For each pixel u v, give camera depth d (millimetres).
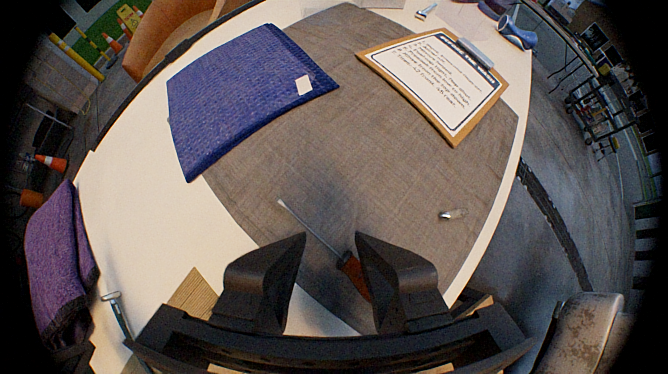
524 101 203
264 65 184
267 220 149
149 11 502
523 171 1002
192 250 141
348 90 182
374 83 186
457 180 162
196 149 158
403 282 63
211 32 220
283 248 96
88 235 133
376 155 165
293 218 150
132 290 125
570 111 1188
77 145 984
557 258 822
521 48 262
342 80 186
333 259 144
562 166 1027
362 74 189
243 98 172
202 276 136
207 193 154
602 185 1024
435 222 152
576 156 1082
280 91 173
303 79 176
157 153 164
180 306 126
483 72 202
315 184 157
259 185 155
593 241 838
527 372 586
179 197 153
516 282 796
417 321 51
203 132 162
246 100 171
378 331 82
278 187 155
